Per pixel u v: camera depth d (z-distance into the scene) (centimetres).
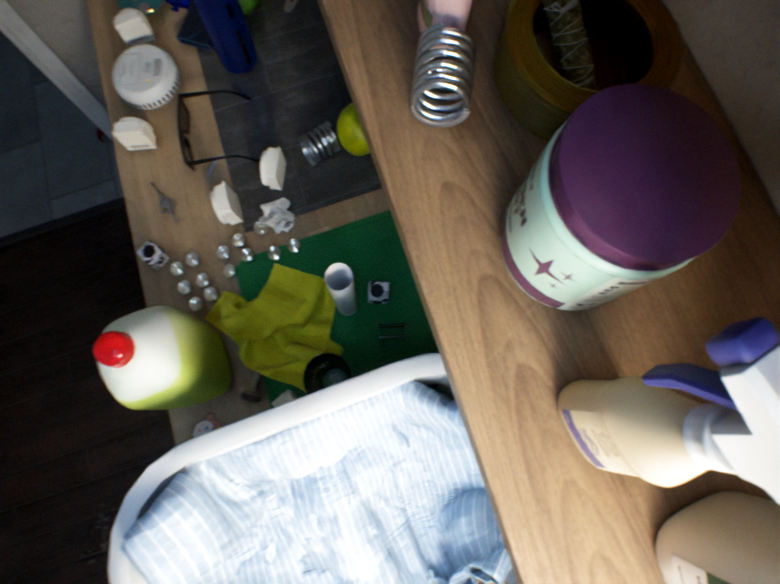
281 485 58.9
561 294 34.5
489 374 37.5
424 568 59.5
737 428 19.4
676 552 31.7
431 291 39.1
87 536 163.6
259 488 57.9
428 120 41.8
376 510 60.8
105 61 91.0
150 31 89.8
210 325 79.1
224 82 89.4
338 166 85.3
